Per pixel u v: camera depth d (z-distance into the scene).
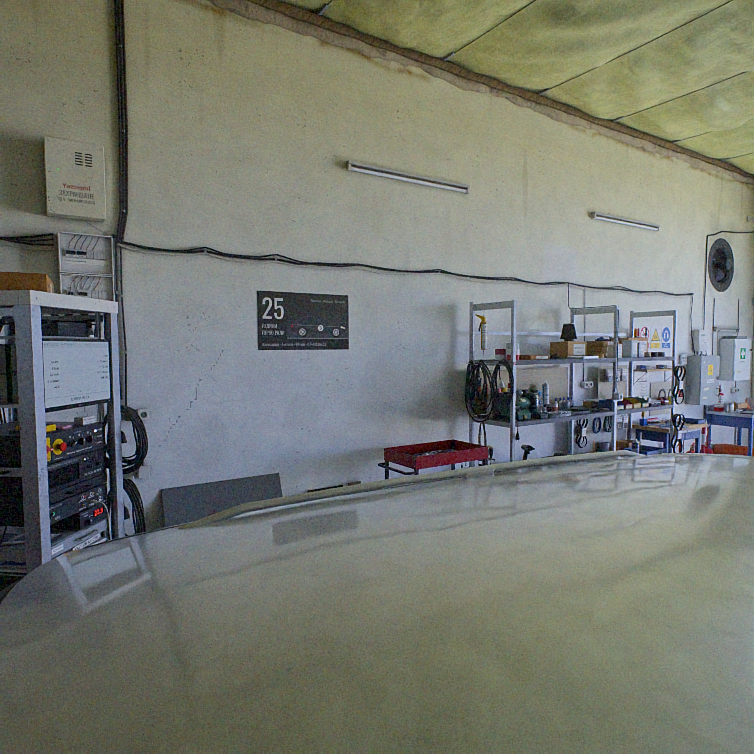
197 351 3.663
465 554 0.958
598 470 1.741
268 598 0.809
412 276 4.599
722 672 0.656
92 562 1.040
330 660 0.657
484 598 0.800
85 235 3.205
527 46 4.241
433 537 1.045
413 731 0.549
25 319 2.260
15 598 0.900
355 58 4.204
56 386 2.418
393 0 3.685
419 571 0.888
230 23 3.676
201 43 3.580
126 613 0.790
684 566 0.939
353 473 4.377
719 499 1.350
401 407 4.604
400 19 3.876
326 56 4.071
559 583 0.853
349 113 4.199
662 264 6.623
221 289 3.730
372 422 4.452
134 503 2.932
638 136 6.149
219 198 3.693
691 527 1.134
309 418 4.141
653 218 6.473
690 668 0.659
